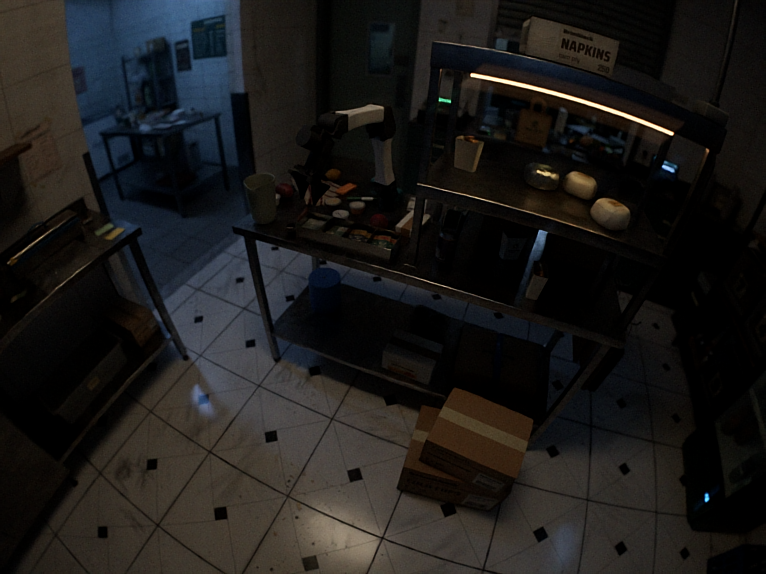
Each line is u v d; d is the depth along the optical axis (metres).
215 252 2.654
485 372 1.534
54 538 0.889
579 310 1.056
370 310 1.922
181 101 3.717
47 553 0.815
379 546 1.210
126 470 1.282
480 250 1.277
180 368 1.791
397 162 3.430
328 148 0.974
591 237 0.866
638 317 2.394
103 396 1.325
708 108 0.536
